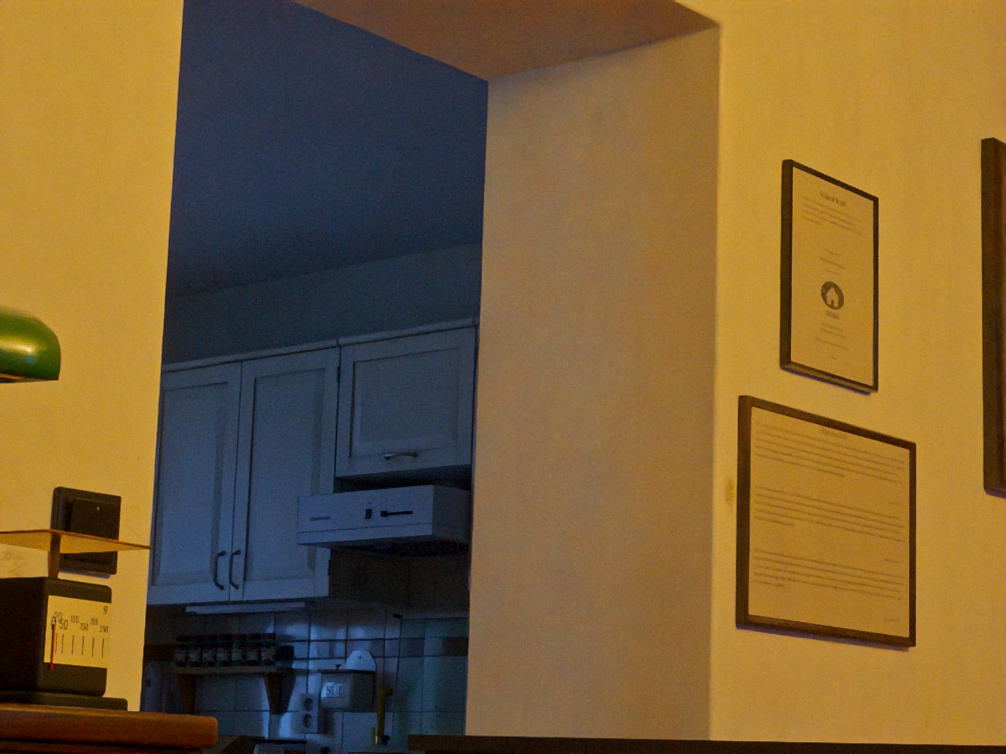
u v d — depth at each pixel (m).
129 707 2.167
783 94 3.220
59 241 2.155
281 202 5.866
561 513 3.160
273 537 6.100
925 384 3.466
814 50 3.300
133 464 2.201
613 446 3.117
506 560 3.214
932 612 3.415
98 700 1.660
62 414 2.137
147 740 1.610
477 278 6.203
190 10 4.428
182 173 5.617
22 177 2.127
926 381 3.469
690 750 1.939
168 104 2.284
